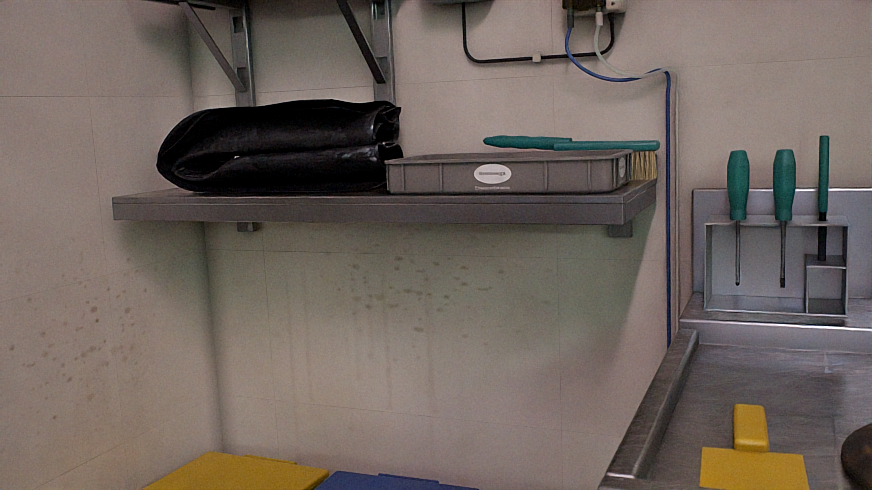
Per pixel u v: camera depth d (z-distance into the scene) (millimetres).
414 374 1601
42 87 1358
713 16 1305
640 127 1372
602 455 1482
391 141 1412
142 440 1581
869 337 1103
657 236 1388
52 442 1388
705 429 876
